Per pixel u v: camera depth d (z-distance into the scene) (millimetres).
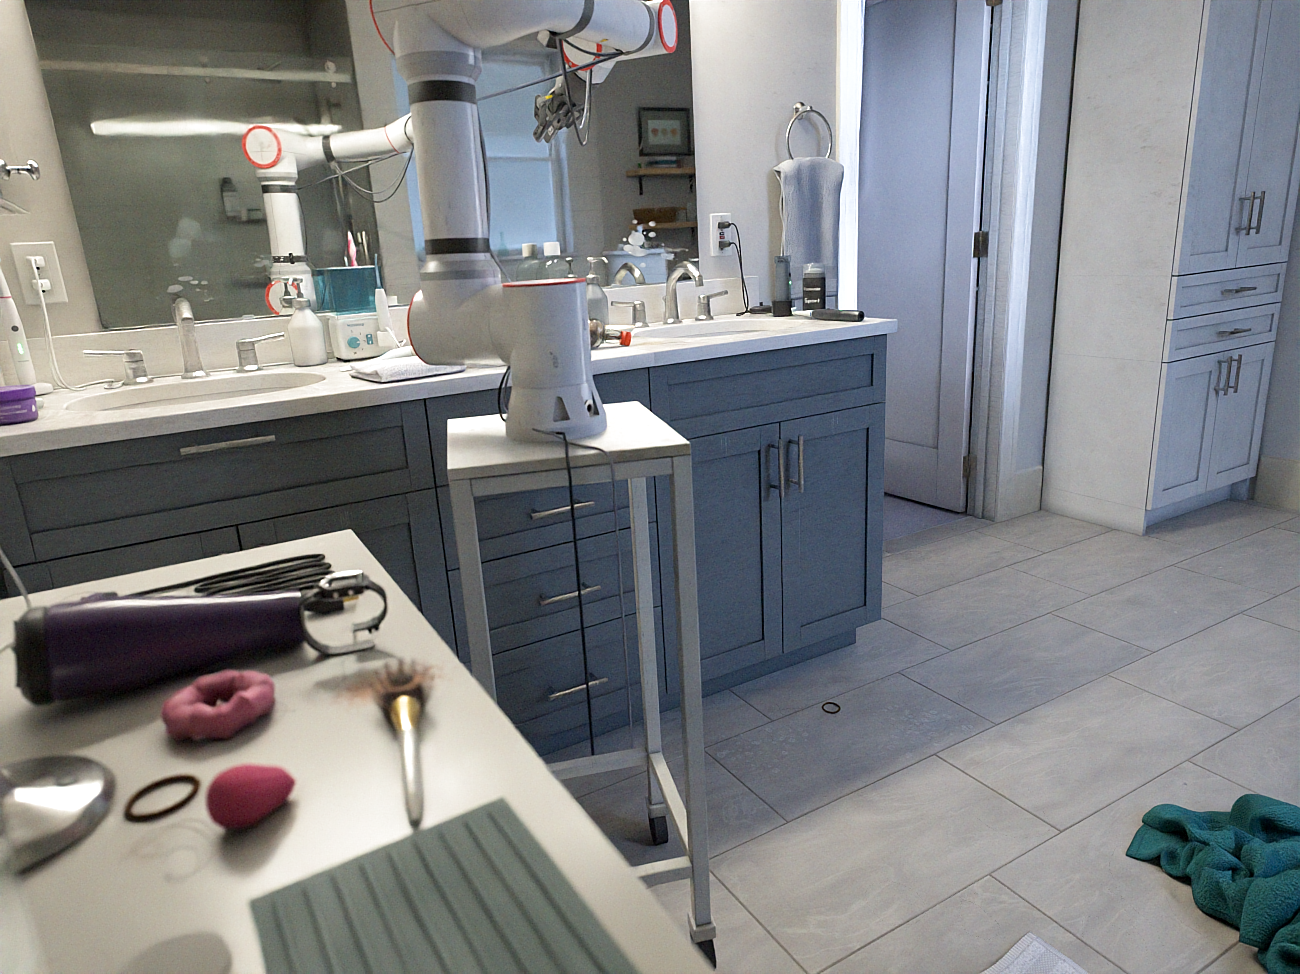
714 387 1867
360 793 594
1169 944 1362
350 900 494
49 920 497
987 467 3266
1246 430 3234
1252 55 2745
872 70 3323
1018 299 3069
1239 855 1487
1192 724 1933
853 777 1812
